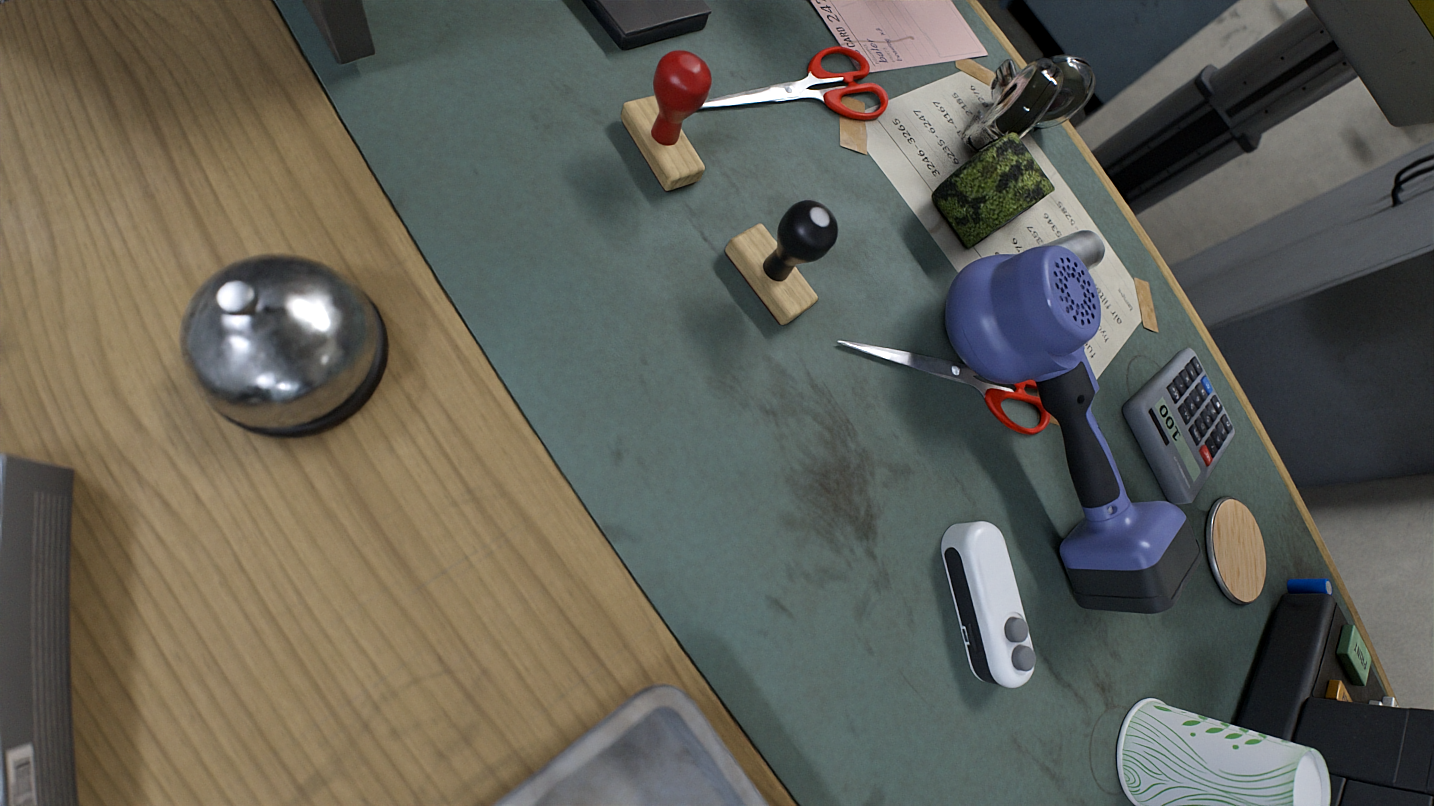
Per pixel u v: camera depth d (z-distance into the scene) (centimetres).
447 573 24.8
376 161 28.3
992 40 53.0
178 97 25.2
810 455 33.1
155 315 22.8
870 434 35.0
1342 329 82.9
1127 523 33.5
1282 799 26.7
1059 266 31.6
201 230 24.3
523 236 30.3
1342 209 106.9
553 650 25.6
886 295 38.4
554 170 31.9
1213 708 40.6
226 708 20.3
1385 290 75.4
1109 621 38.5
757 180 37.0
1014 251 44.8
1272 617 46.5
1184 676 40.2
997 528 36.8
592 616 26.6
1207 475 44.7
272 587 22.1
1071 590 37.9
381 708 22.5
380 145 28.6
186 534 21.3
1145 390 45.0
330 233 26.6
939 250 41.6
